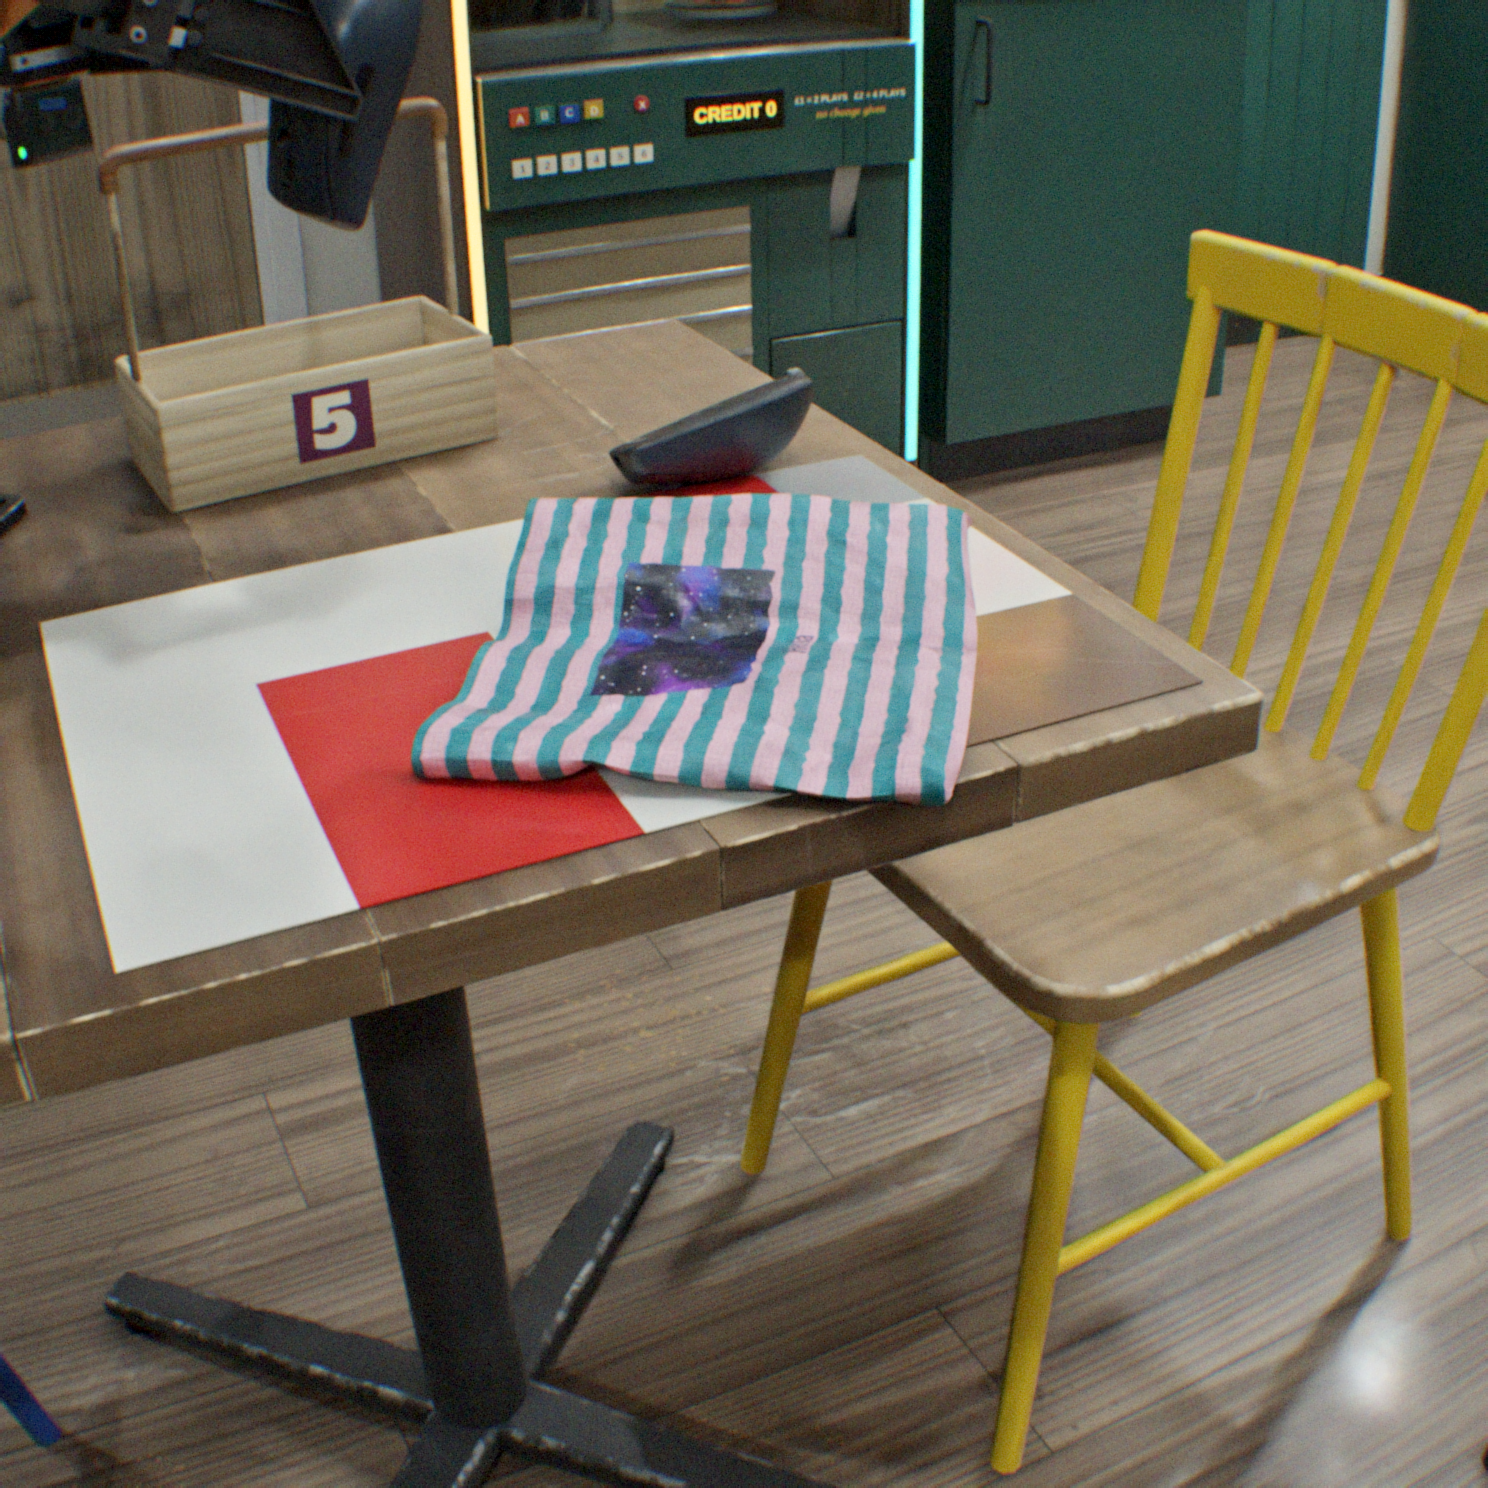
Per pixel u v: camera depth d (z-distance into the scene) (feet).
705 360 4.073
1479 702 3.890
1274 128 11.738
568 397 3.854
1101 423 10.366
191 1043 2.029
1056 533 9.370
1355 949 6.063
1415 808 4.037
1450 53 11.521
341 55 2.142
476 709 2.510
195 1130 5.323
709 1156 5.236
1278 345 12.493
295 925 2.107
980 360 9.444
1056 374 9.724
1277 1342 4.507
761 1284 4.772
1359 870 3.907
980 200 8.981
